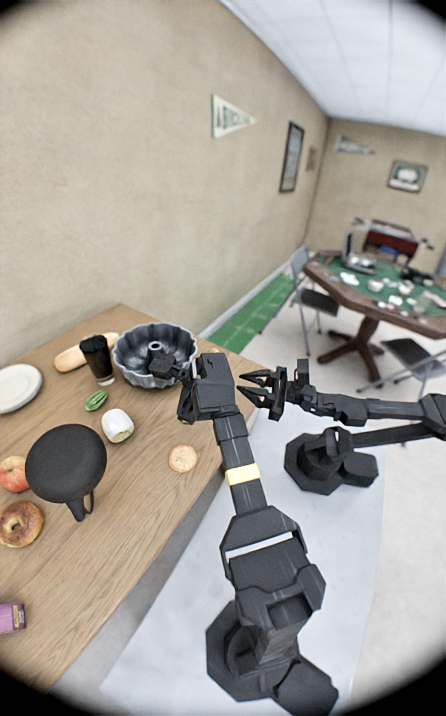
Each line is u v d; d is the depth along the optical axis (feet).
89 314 3.414
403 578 2.689
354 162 10.040
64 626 0.937
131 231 3.480
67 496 1.116
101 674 1.809
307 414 2.878
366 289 4.609
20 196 2.065
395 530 3.257
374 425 4.919
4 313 2.376
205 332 6.890
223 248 6.038
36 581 1.087
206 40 2.872
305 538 1.828
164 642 1.228
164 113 3.009
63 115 2.022
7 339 2.499
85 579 1.150
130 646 1.184
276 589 0.676
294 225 10.756
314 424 2.767
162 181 3.564
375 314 3.957
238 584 0.701
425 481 3.880
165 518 1.487
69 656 0.825
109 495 1.569
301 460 2.259
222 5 2.693
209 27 2.773
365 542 1.775
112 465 1.745
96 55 1.926
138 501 1.559
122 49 2.090
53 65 1.681
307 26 3.150
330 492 2.119
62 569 1.169
